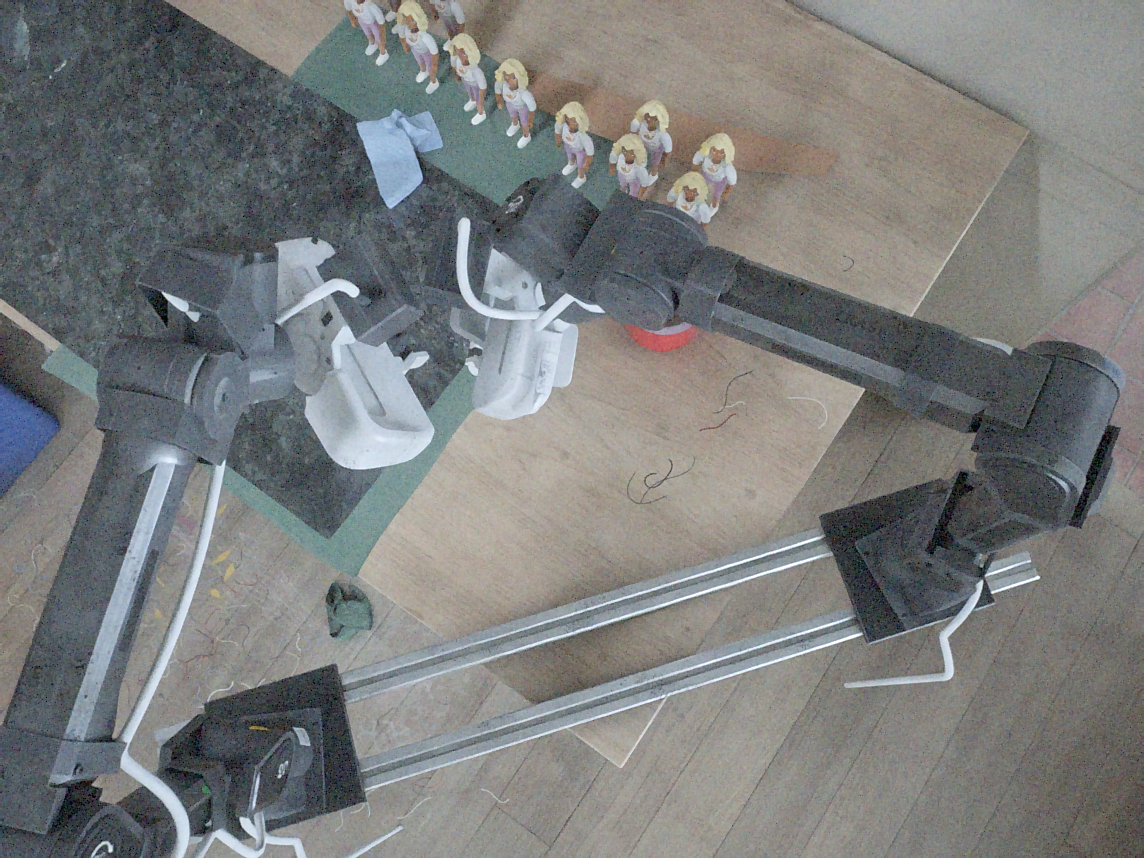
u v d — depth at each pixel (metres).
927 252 1.082
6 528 1.948
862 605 0.931
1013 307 1.469
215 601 1.890
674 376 1.047
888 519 0.956
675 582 0.950
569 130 1.034
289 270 0.720
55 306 1.093
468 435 1.034
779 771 1.763
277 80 1.176
